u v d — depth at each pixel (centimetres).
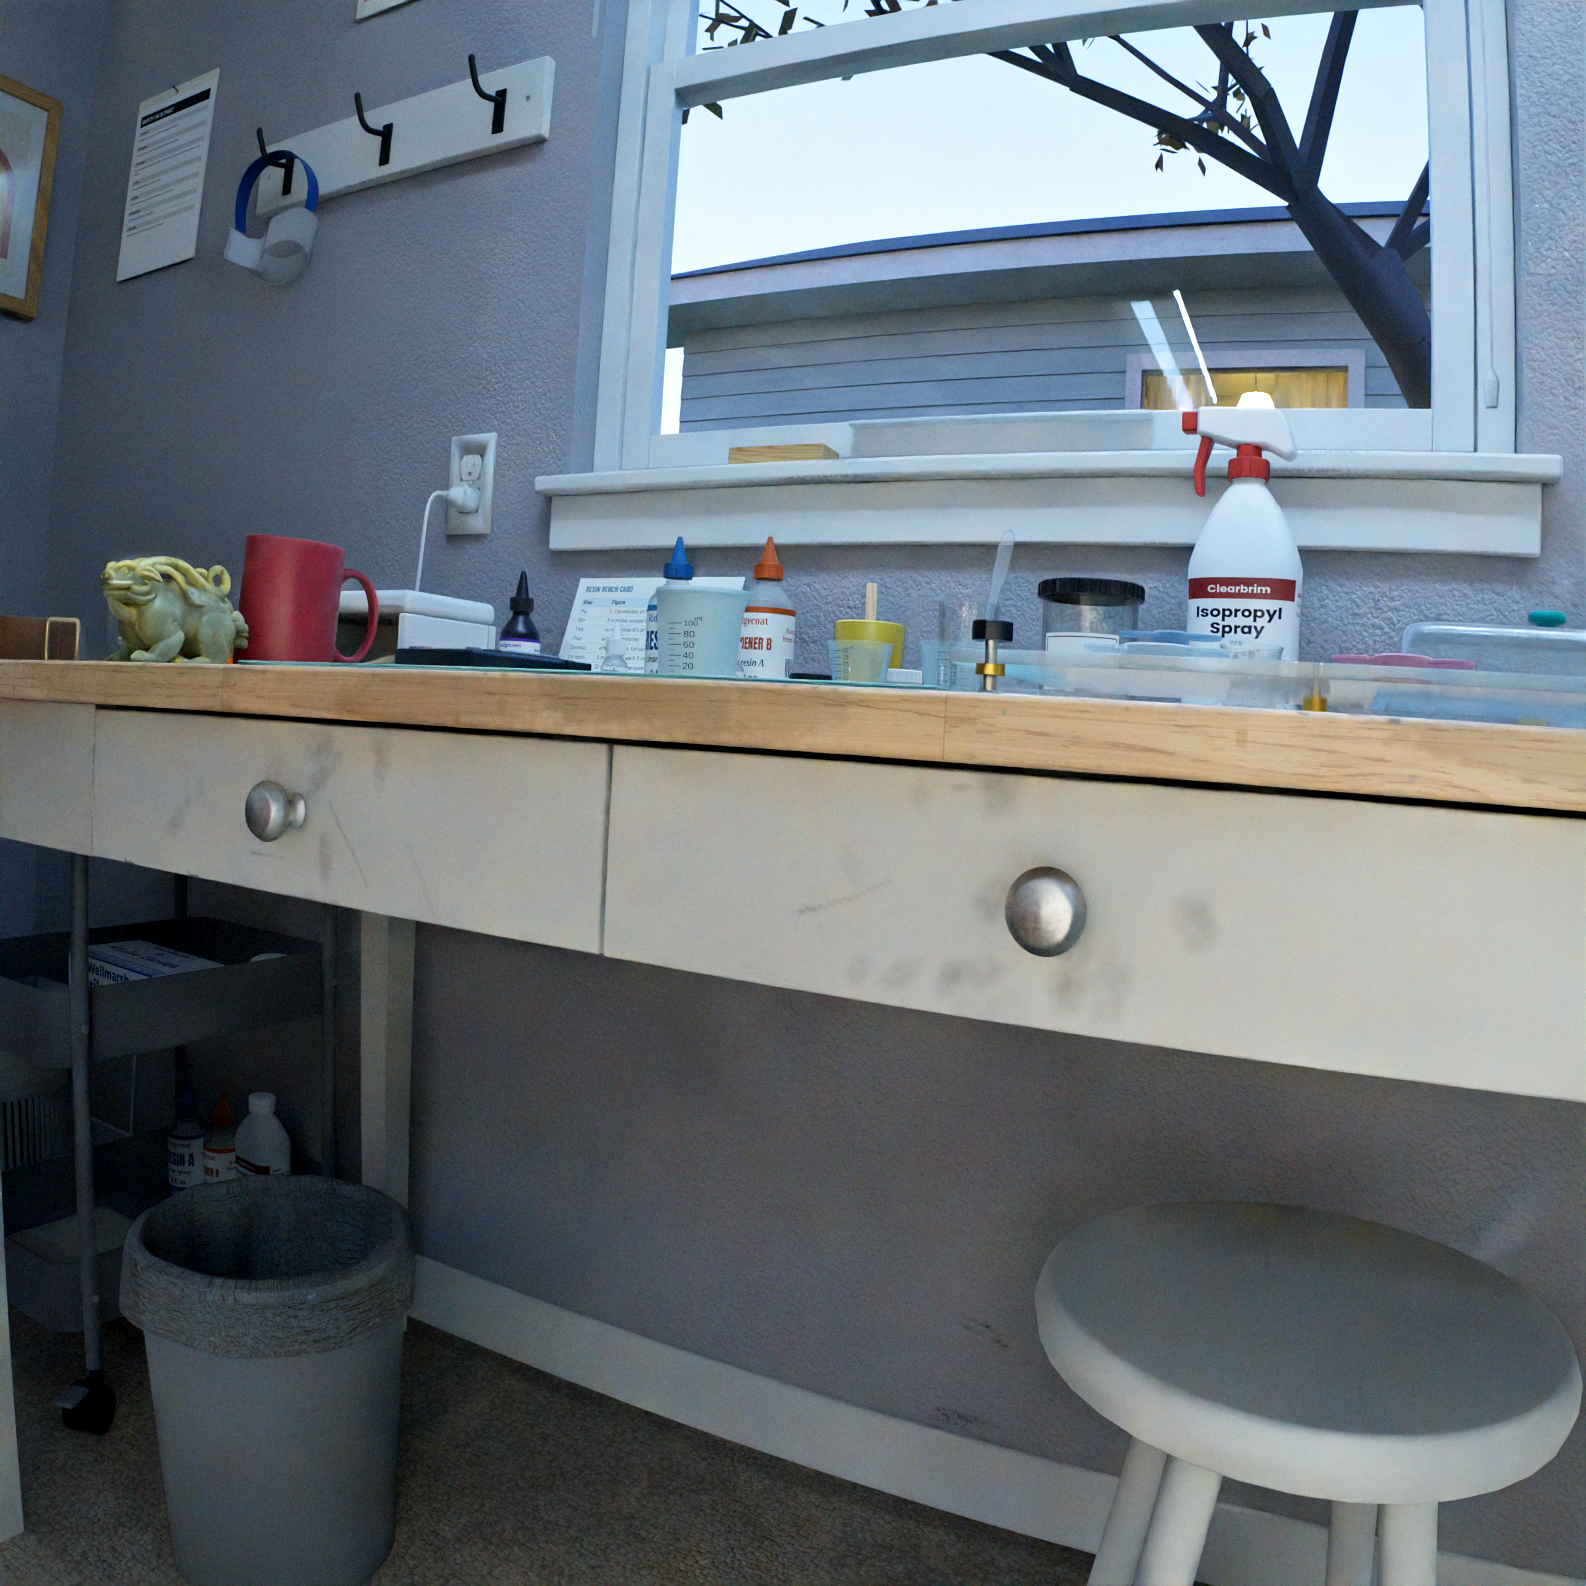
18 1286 116.9
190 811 75.9
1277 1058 46.3
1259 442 93.7
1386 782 41.2
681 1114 130.6
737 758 57.2
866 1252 120.9
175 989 126.1
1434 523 94.9
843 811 54.8
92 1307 114.5
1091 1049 110.4
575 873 61.5
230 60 166.2
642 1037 132.7
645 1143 132.8
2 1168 153.7
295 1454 91.9
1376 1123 98.7
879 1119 120.1
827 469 118.5
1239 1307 63.6
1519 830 42.1
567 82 136.5
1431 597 96.3
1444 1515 95.2
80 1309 115.2
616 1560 105.5
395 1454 103.0
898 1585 104.3
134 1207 147.6
